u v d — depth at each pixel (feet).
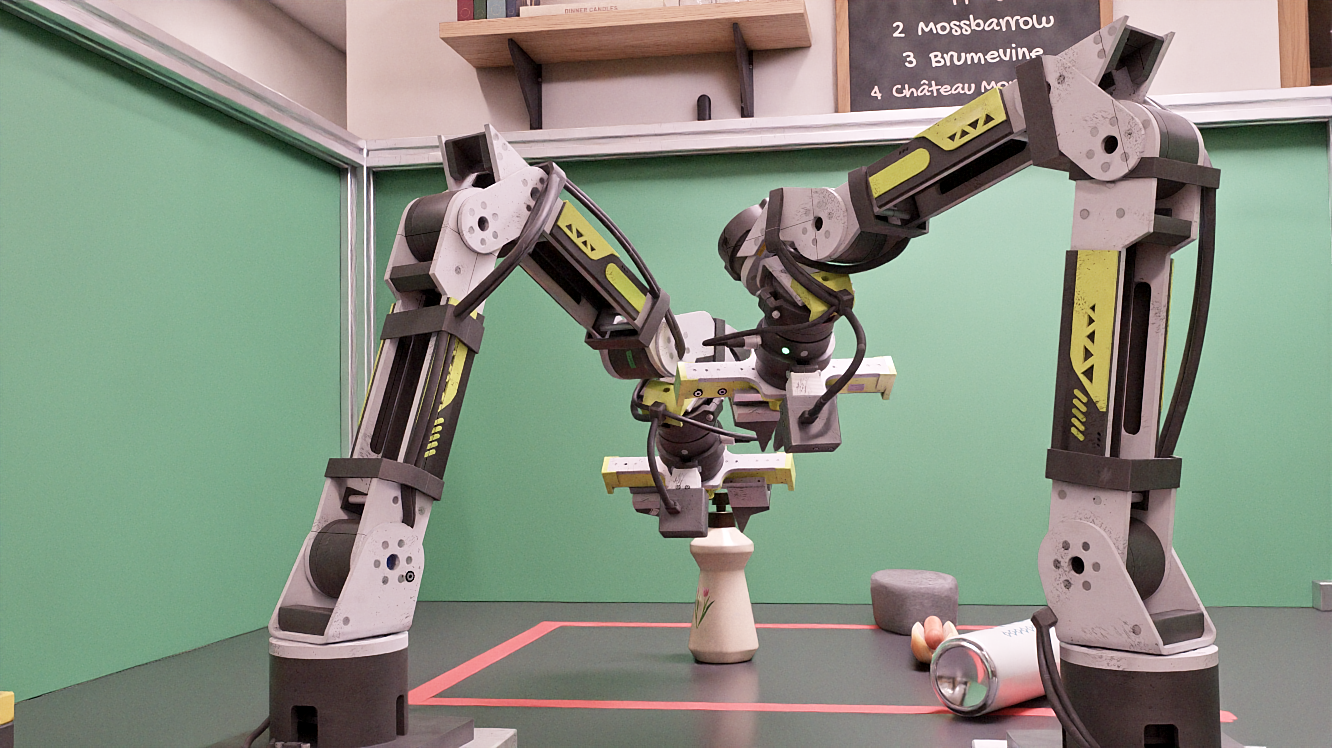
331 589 3.053
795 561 6.045
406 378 3.310
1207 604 5.729
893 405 6.000
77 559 4.291
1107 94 2.696
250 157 5.502
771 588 6.058
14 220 4.024
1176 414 2.810
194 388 5.024
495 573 6.287
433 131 8.316
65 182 4.275
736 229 3.544
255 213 5.534
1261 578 5.696
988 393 5.930
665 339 3.819
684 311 6.187
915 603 5.016
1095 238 2.719
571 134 6.185
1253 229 5.767
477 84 8.281
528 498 6.276
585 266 3.574
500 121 8.244
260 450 5.528
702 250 6.185
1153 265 2.805
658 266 6.218
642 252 6.235
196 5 13.958
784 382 3.575
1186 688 2.582
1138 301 2.851
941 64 7.760
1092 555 2.691
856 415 6.027
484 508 6.311
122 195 4.588
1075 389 2.731
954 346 5.965
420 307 3.365
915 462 5.972
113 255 4.527
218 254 5.225
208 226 5.154
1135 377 2.853
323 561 3.035
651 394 3.946
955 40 7.752
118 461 4.527
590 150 6.166
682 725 3.538
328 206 6.244
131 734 3.529
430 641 5.075
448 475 6.350
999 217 5.957
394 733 2.958
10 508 3.975
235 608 5.292
